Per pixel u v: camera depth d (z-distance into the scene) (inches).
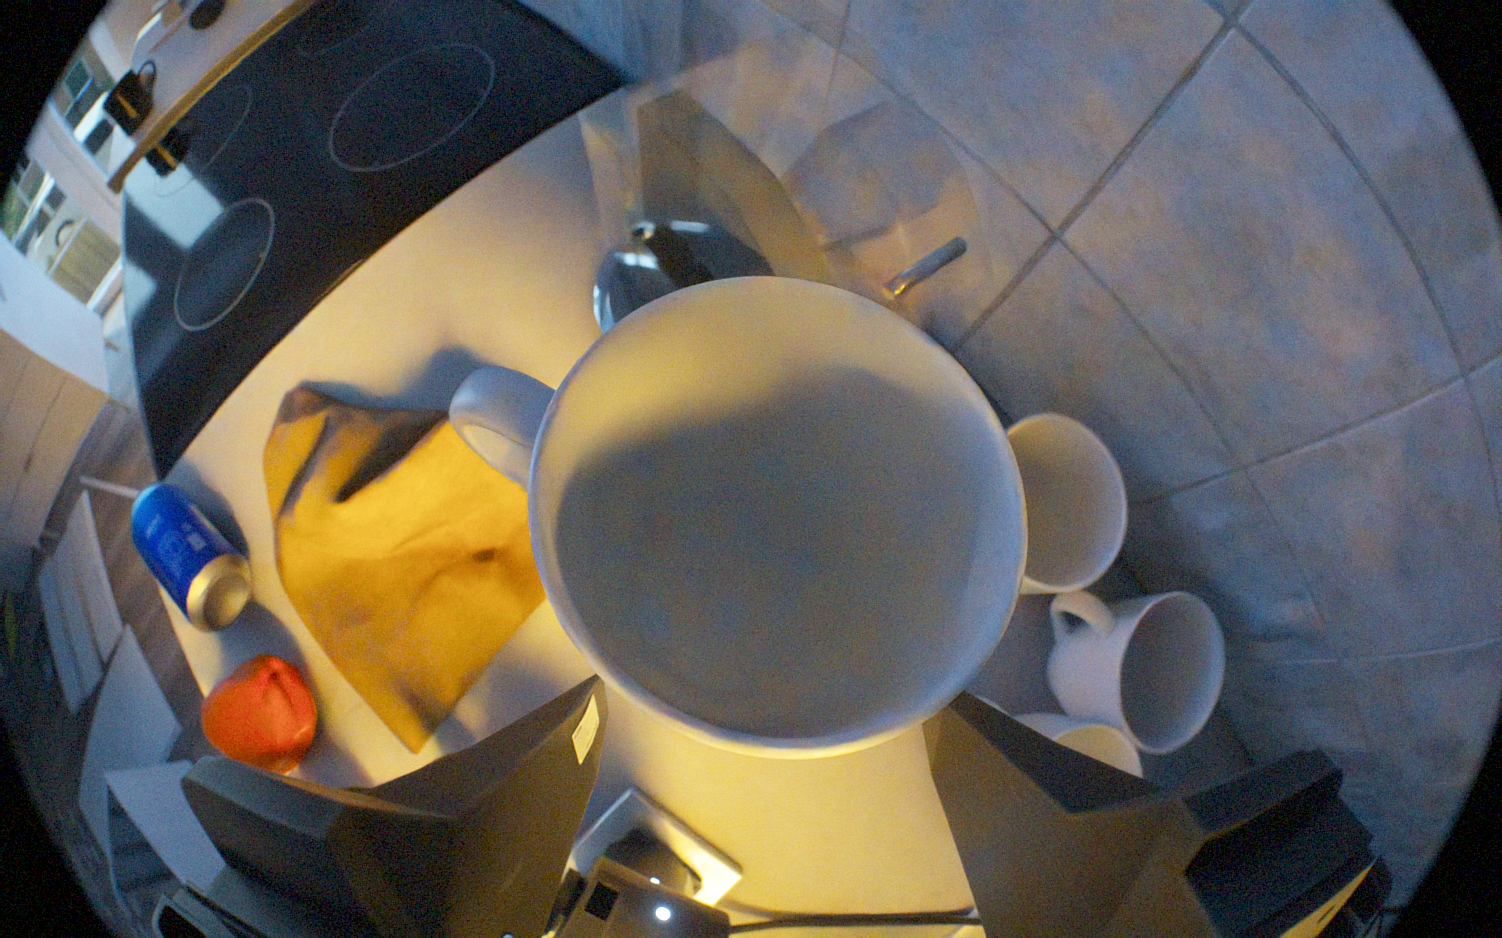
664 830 12.16
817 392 5.97
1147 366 10.03
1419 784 5.62
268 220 16.18
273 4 19.09
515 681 13.14
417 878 2.05
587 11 16.30
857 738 3.45
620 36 16.23
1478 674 3.66
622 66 18.30
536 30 18.50
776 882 12.41
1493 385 2.78
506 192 16.07
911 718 3.53
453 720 12.77
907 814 12.98
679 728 3.33
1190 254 7.59
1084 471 12.13
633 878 8.29
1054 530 13.45
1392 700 6.79
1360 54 2.61
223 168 16.73
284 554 12.48
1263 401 7.88
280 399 14.19
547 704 3.98
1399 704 6.55
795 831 12.76
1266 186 5.53
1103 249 9.18
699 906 8.31
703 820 12.70
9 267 19.16
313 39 18.72
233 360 14.93
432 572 13.24
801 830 12.77
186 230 15.97
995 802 3.15
